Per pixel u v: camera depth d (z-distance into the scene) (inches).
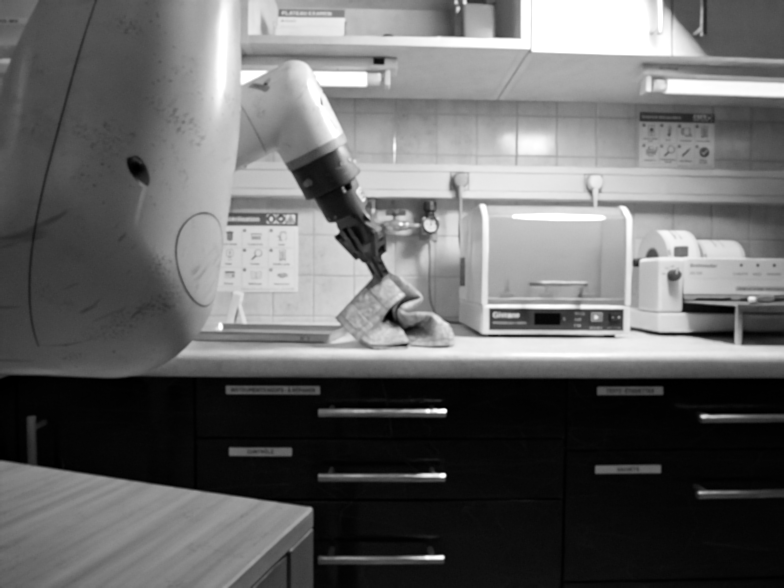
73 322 9.36
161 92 10.40
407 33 56.33
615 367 33.82
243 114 30.31
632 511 35.30
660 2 42.97
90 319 9.42
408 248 57.72
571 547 35.27
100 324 9.51
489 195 55.80
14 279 9.06
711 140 58.12
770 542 35.60
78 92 9.75
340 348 35.36
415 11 56.29
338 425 34.69
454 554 35.09
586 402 35.04
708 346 37.84
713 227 58.45
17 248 9.04
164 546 13.98
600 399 35.05
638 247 58.32
